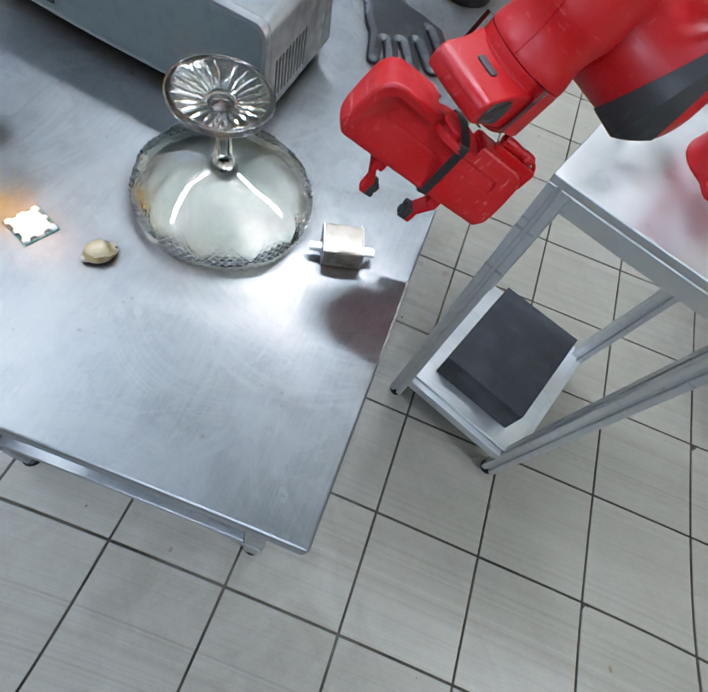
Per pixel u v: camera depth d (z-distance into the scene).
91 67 0.691
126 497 1.294
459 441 1.533
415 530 1.395
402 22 0.853
